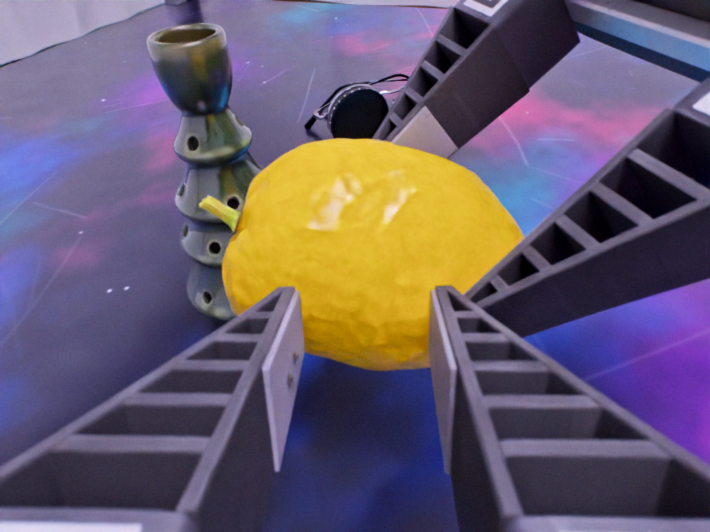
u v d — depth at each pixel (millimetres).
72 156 458
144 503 66
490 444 62
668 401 231
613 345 257
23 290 318
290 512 203
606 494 62
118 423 72
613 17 142
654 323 267
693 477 57
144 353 272
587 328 267
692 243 101
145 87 584
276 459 90
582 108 472
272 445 89
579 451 61
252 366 81
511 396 72
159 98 555
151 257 336
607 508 63
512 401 71
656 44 135
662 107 464
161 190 403
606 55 575
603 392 237
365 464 216
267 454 86
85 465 64
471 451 68
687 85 498
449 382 82
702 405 228
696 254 104
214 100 207
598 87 507
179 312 294
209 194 227
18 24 688
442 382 92
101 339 282
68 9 743
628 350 254
